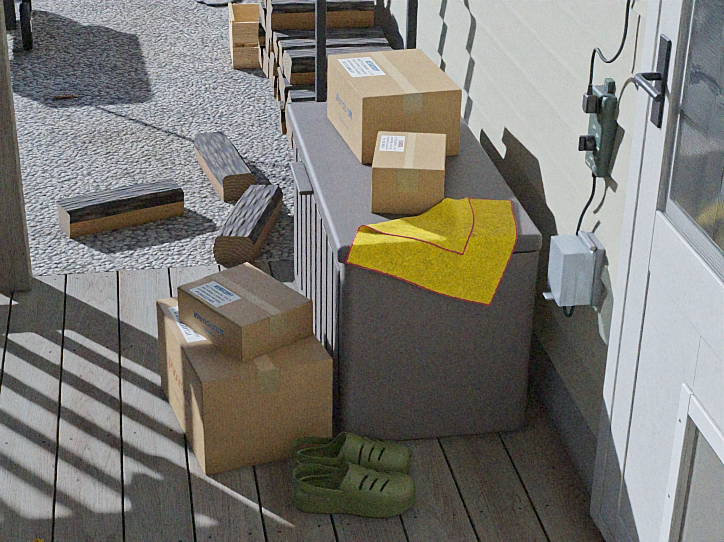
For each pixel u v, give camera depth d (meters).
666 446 2.407
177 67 5.459
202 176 4.456
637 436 2.549
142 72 5.396
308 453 2.974
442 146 3.041
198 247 3.977
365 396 3.013
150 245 3.984
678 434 2.327
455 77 3.911
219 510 2.846
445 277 2.892
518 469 2.996
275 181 4.428
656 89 2.321
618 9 2.568
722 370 2.149
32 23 5.973
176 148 4.674
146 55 5.592
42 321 3.563
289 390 2.941
